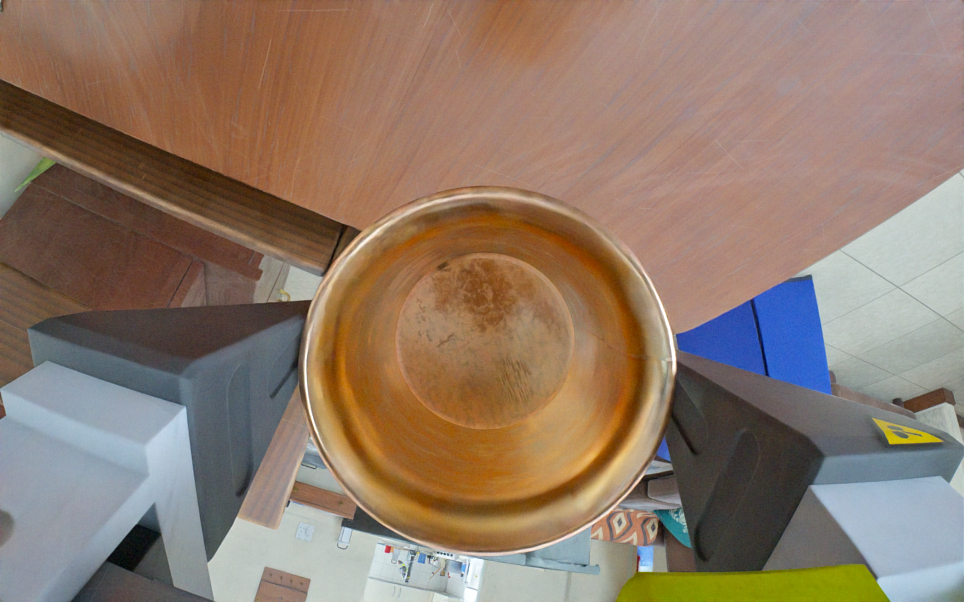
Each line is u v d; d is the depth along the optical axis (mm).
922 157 129
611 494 74
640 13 127
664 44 132
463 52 151
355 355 103
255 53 170
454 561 5954
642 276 80
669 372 76
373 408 104
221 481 60
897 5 99
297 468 266
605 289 90
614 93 149
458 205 90
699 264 203
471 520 81
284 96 184
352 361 100
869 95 121
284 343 81
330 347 92
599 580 3520
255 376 70
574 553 1026
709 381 70
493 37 145
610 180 178
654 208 183
